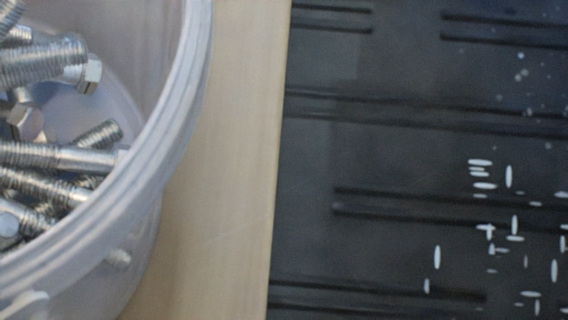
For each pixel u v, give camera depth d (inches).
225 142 24.97
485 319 60.16
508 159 62.42
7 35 22.96
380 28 64.42
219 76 25.36
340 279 60.74
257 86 25.30
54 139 24.34
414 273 60.81
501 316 60.20
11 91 24.22
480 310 60.29
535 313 60.24
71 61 23.28
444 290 60.57
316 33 64.35
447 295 60.50
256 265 24.27
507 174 62.17
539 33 64.31
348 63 63.88
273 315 60.26
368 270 60.86
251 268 24.25
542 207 61.72
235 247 24.37
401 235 61.34
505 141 62.68
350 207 61.75
